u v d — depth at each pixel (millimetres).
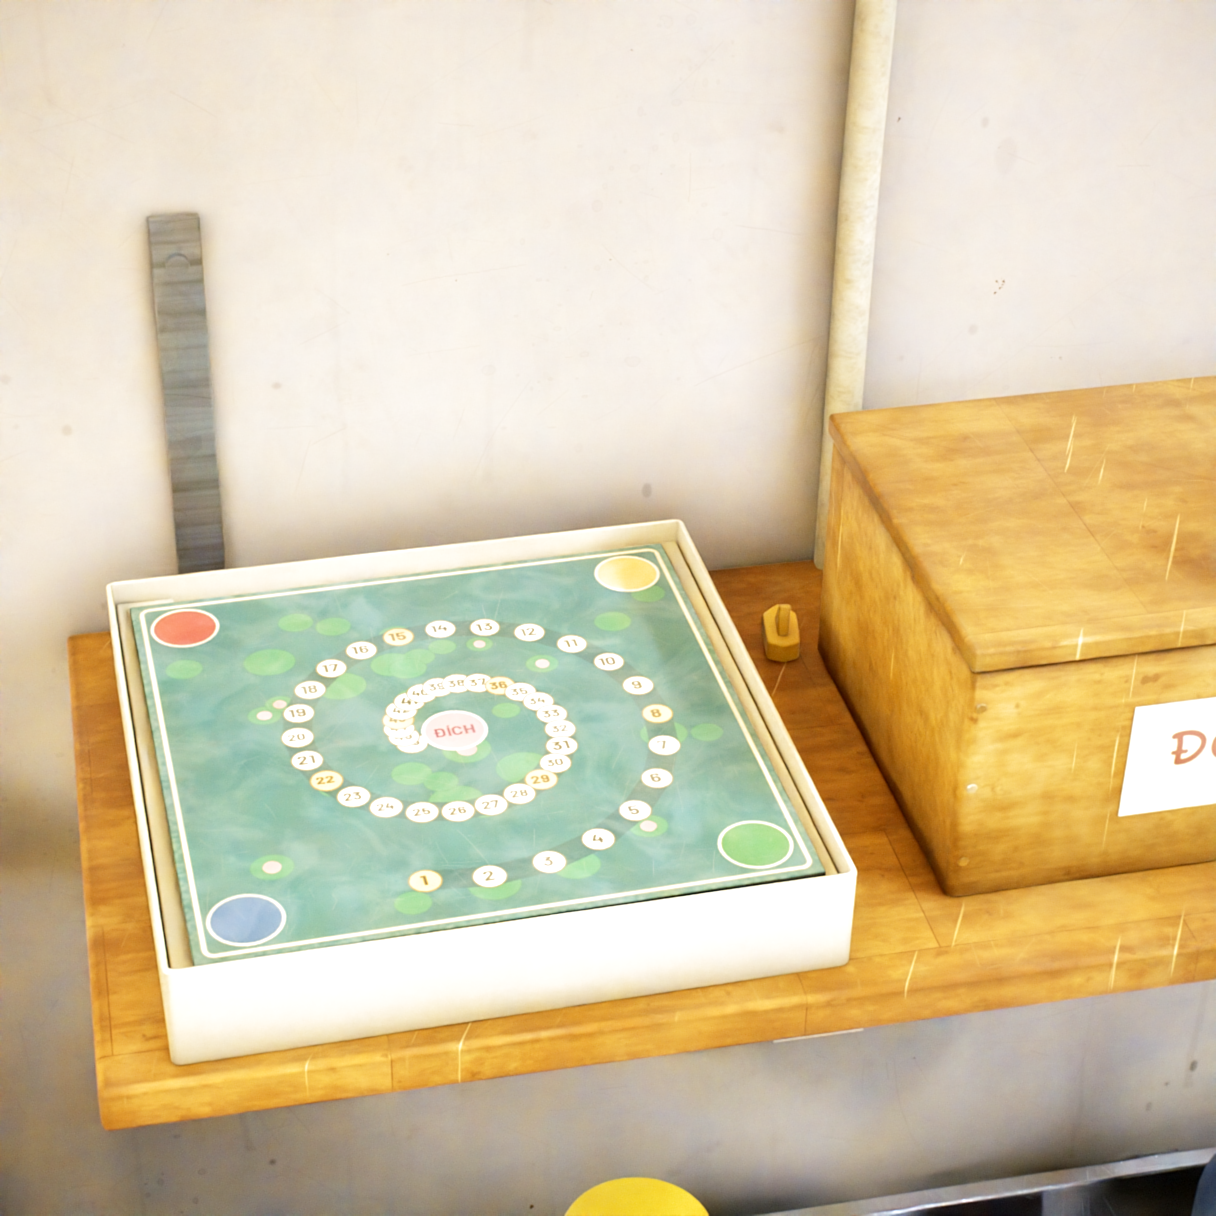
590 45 1018
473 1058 910
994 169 1086
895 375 1131
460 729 997
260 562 1115
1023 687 926
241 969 876
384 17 994
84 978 1220
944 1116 1397
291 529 1110
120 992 924
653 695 1018
